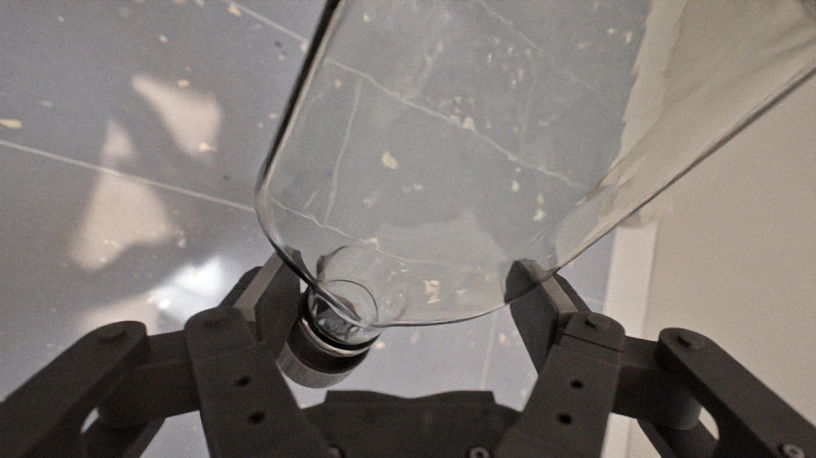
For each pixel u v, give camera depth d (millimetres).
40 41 281
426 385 457
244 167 353
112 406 85
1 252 270
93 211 297
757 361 576
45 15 282
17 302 275
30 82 278
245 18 353
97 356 79
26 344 277
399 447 64
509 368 528
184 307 328
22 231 276
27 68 277
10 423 64
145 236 314
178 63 326
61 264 287
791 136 610
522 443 55
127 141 308
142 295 313
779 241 590
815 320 539
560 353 77
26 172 277
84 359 78
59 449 66
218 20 341
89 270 295
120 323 87
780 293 574
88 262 295
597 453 57
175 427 325
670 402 90
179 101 326
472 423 69
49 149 283
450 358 476
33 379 73
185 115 328
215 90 340
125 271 307
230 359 72
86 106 294
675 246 703
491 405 73
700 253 669
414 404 72
